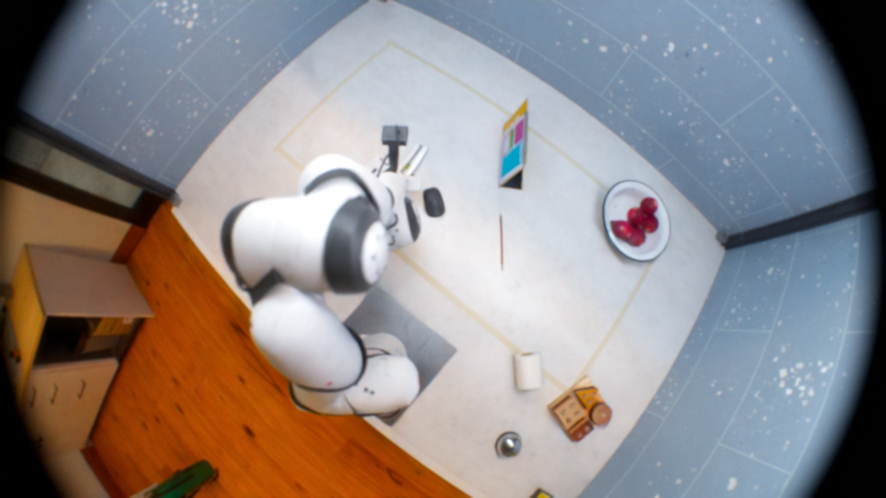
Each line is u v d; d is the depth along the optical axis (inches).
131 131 26.73
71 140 19.22
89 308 46.43
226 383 64.71
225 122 39.77
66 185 41.77
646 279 36.05
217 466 60.61
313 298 13.33
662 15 20.93
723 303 31.39
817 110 14.28
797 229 23.19
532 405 33.69
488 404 33.81
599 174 38.51
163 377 64.53
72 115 18.34
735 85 20.45
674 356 34.21
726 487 15.76
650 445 27.85
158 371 64.78
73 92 17.06
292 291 12.42
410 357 34.27
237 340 66.60
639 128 35.39
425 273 36.45
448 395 34.05
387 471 61.45
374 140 39.45
